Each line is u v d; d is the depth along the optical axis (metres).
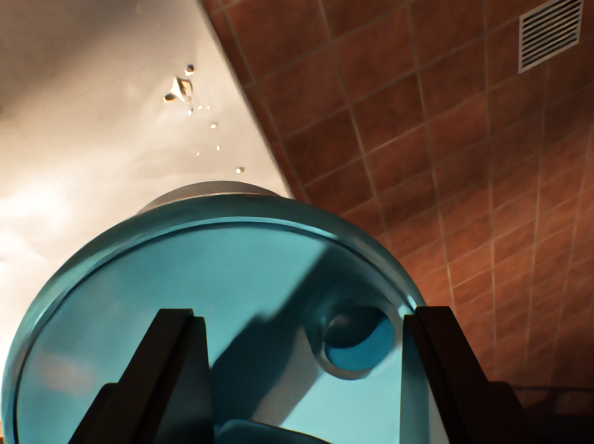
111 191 0.263
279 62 1.311
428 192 1.875
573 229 2.457
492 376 3.381
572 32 1.610
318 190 1.665
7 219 0.252
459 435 0.064
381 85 1.477
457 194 1.946
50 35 0.205
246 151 0.277
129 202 0.272
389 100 1.524
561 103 1.816
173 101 0.242
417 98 1.558
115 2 0.205
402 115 1.582
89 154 0.245
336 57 1.362
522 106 1.752
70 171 0.247
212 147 0.268
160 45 0.223
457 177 1.879
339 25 1.304
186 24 0.221
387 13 1.330
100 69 0.221
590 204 2.358
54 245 0.272
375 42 1.375
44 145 0.234
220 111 0.255
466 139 1.760
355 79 1.431
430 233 2.051
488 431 0.063
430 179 1.831
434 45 1.451
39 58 0.209
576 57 1.690
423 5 1.353
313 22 1.273
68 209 0.261
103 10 0.206
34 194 0.248
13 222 0.254
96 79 0.223
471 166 1.866
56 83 0.218
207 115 0.254
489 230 2.194
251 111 0.263
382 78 1.462
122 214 0.275
